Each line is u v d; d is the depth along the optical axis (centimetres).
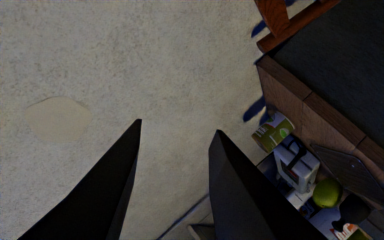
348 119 64.0
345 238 106.0
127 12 41.8
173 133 73.4
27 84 39.0
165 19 47.3
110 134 58.1
